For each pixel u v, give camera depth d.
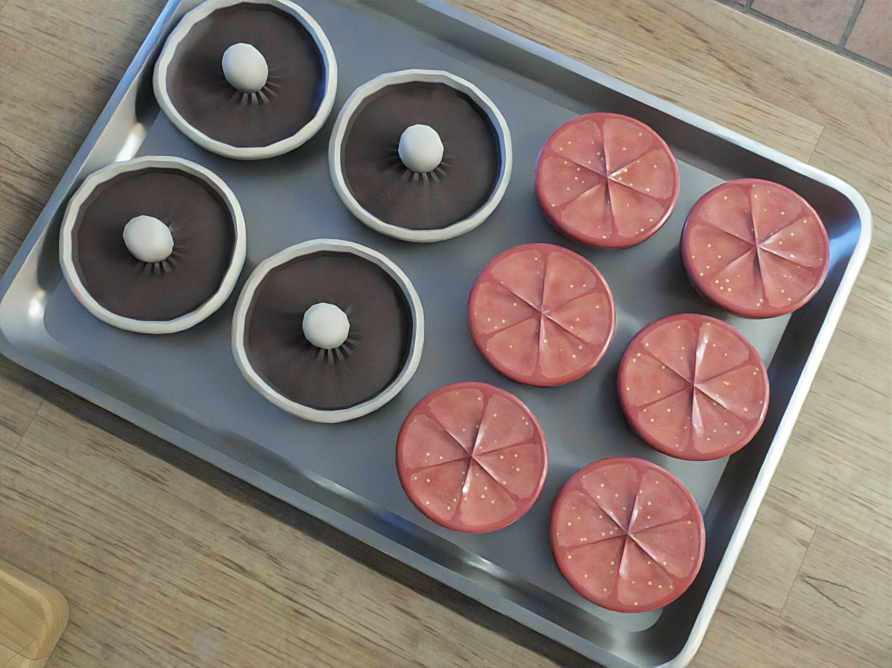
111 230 0.411
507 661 0.390
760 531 0.399
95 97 0.443
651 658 0.377
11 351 0.401
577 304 0.390
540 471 0.376
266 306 0.405
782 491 0.403
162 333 0.404
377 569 0.398
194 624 0.395
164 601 0.397
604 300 0.390
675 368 0.384
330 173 0.412
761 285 0.389
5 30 0.450
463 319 0.418
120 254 0.410
